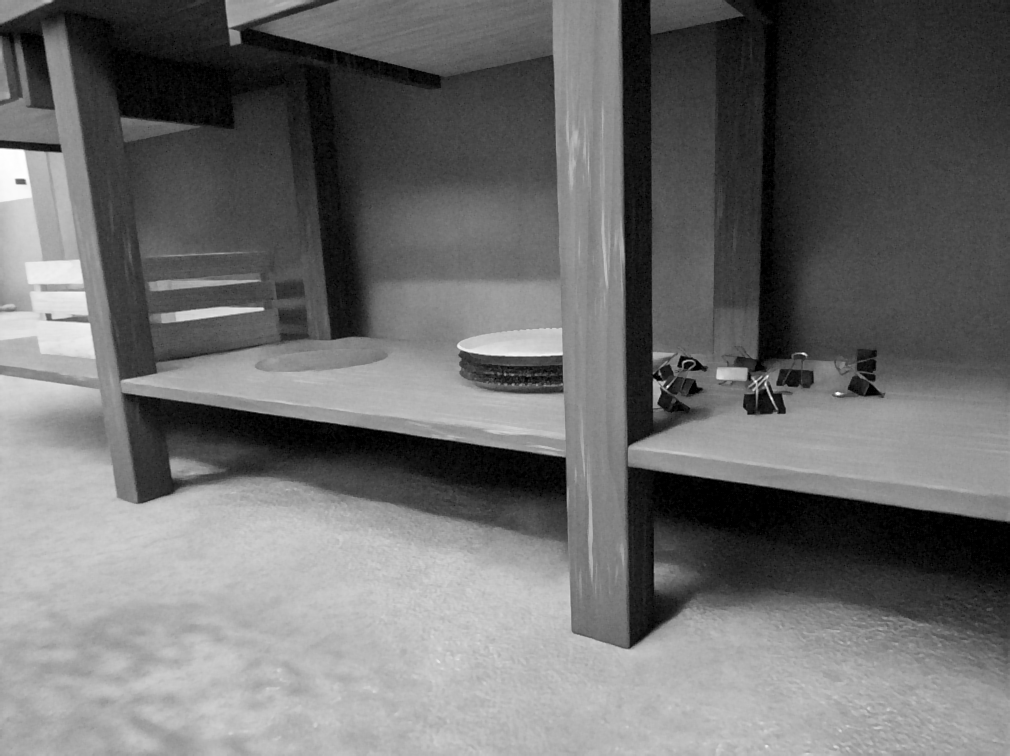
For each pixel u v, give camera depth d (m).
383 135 1.543
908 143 1.022
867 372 0.941
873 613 0.801
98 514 1.222
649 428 0.753
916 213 1.032
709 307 1.223
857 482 0.598
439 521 1.122
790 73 1.088
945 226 1.016
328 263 1.581
